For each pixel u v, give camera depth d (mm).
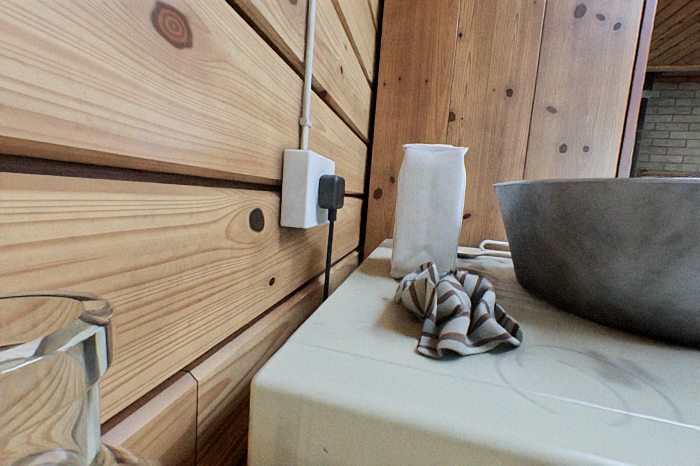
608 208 206
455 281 201
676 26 1657
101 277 133
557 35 573
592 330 225
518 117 601
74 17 114
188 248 182
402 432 121
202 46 177
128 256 144
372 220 694
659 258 195
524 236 281
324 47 371
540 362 171
